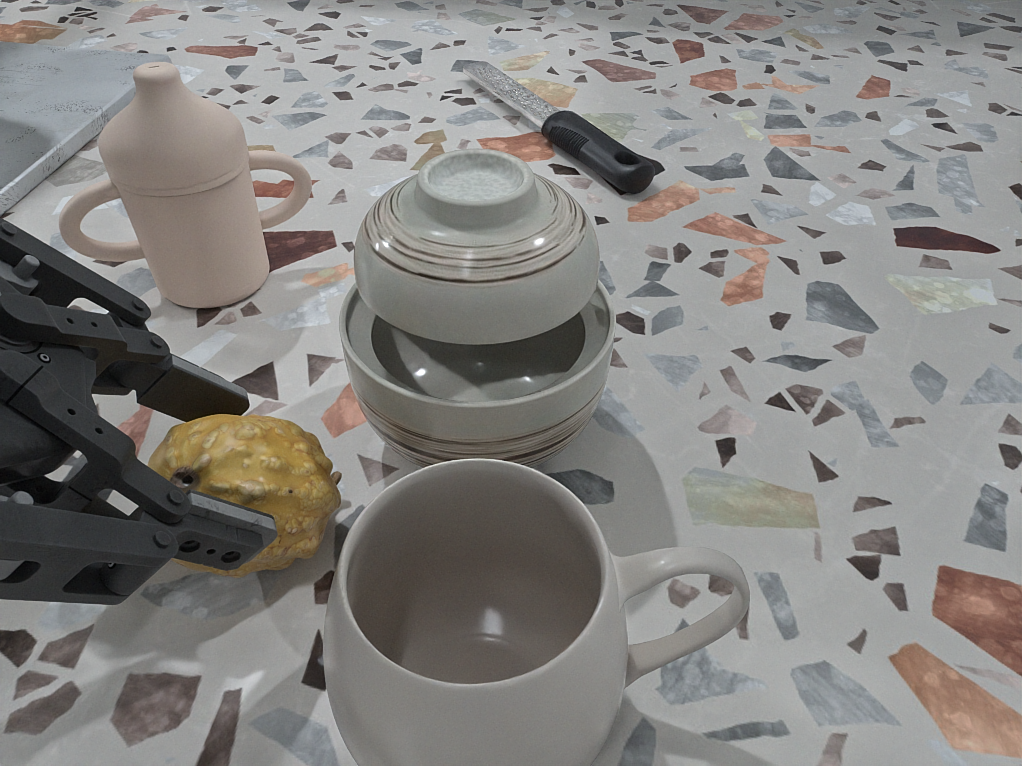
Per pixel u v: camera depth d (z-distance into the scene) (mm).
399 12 836
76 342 256
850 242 519
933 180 582
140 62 685
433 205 285
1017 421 399
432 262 279
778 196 562
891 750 278
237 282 449
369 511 236
